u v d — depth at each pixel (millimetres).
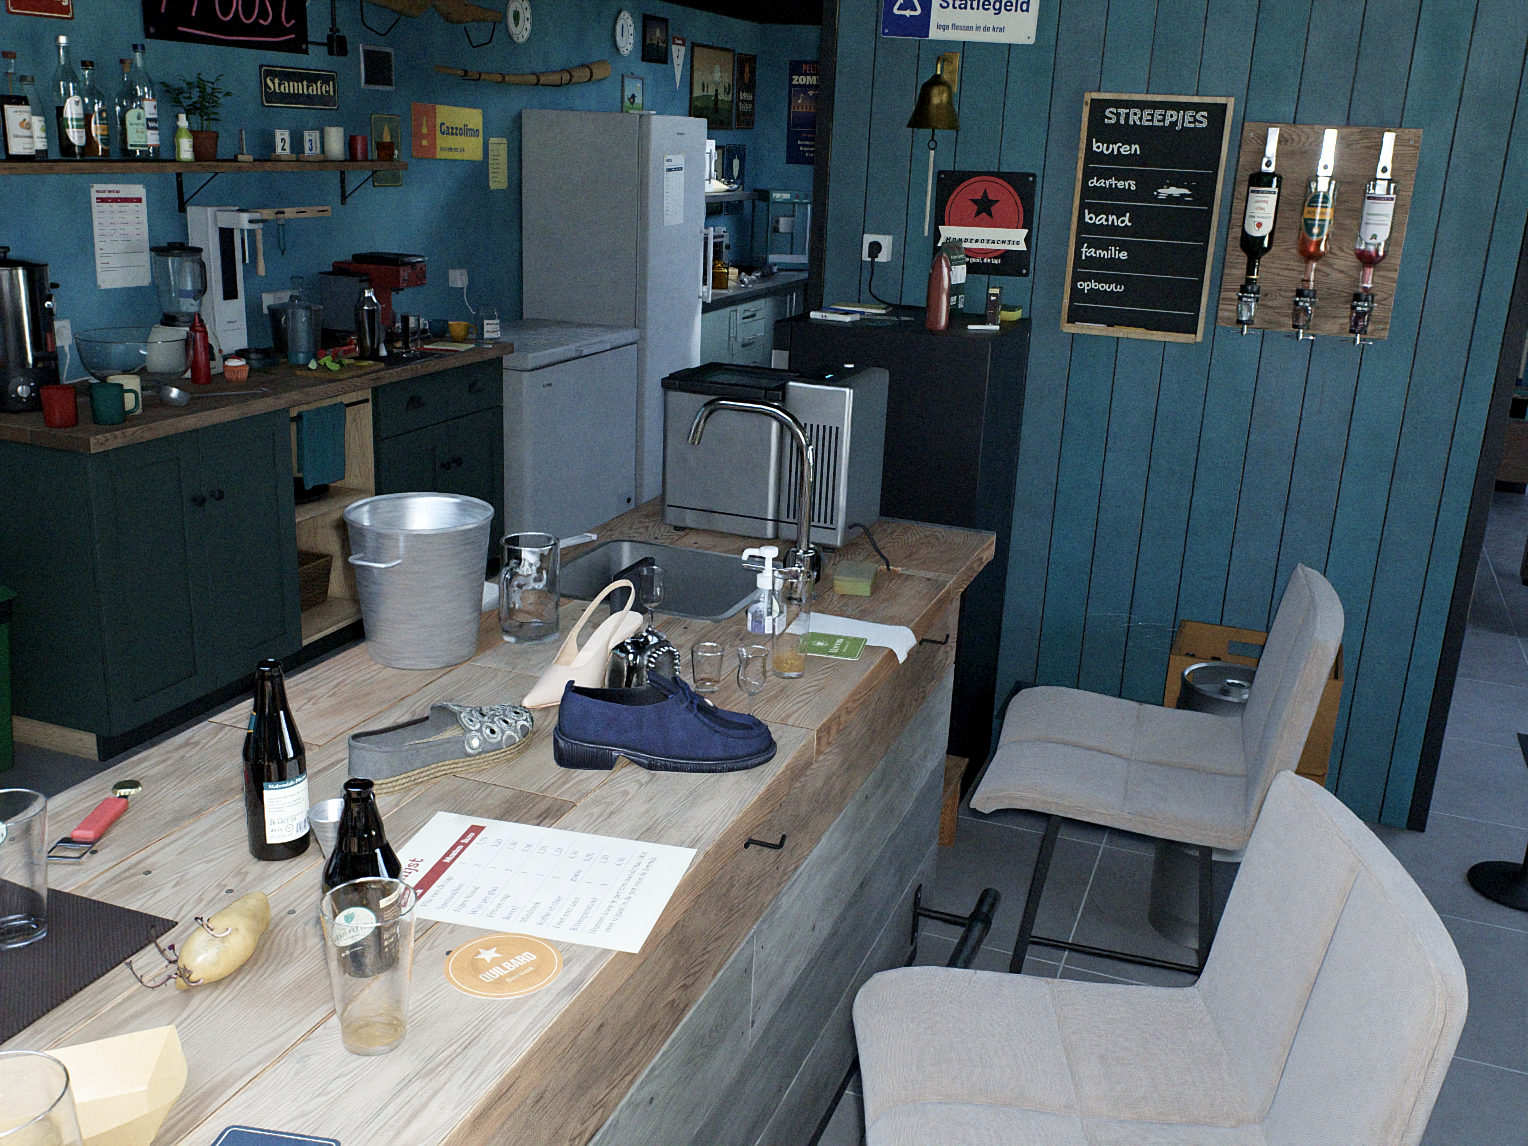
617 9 6886
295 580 4351
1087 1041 1625
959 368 3348
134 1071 1118
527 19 6119
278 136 4693
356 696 1891
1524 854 3692
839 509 2592
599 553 2592
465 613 1994
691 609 2631
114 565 3663
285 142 4725
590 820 1587
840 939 2355
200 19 4388
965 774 3810
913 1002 1666
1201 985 1720
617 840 1543
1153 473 3784
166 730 4026
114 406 3612
